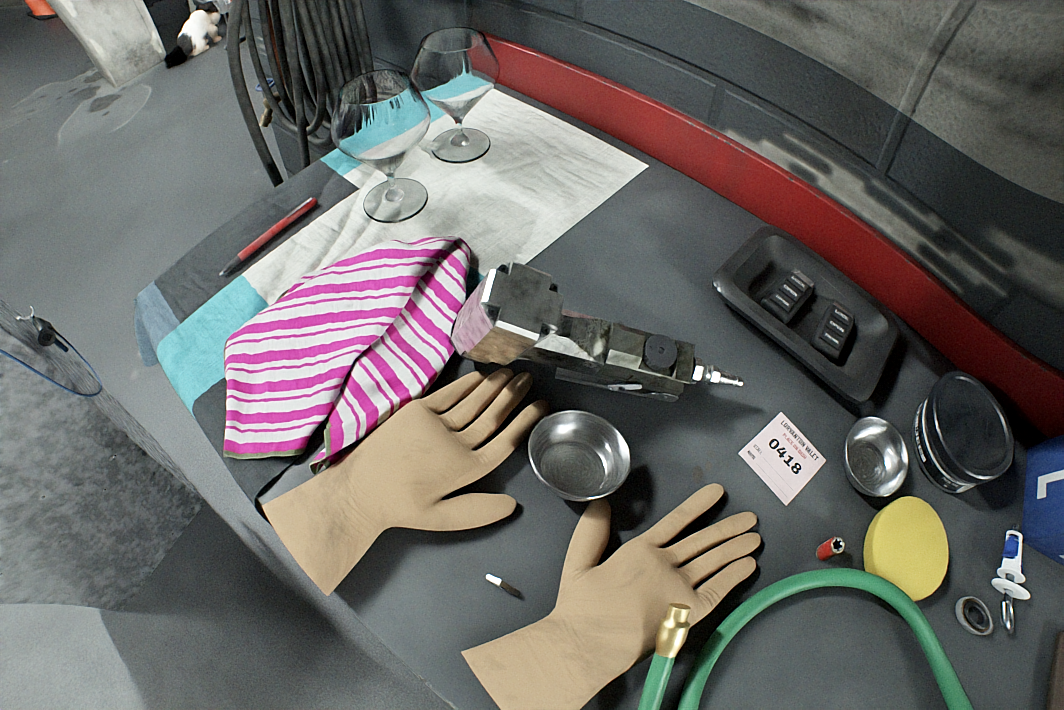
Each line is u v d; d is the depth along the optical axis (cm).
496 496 41.1
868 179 48.0
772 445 44.8
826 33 40.6
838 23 38.8
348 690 102.1
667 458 44.3
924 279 47.6
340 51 86.0
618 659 32.1
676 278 55.4
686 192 63.2
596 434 44.7
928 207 43.7
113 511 94.5
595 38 61.6
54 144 238.5
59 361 78.8
